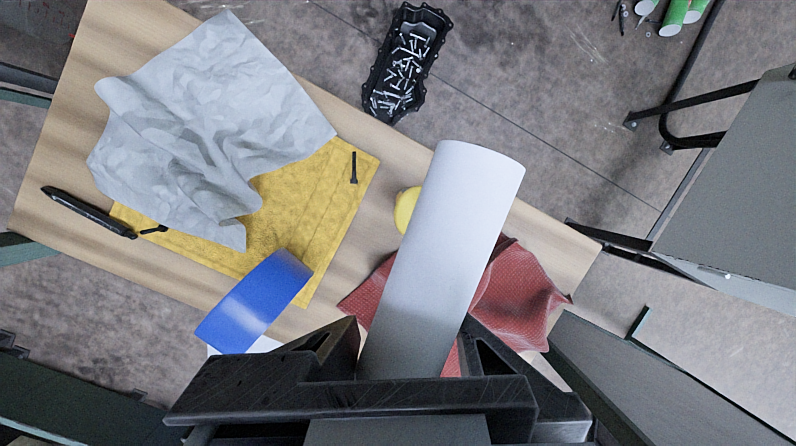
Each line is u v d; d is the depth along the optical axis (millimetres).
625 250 1288
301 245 348
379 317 103
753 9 1160
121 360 1191
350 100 1098
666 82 1180
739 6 1154
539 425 76
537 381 85
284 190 336
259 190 334
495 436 63
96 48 302
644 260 1102
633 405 418
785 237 563
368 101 1017
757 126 703
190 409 62
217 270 345
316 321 369
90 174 321
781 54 1199
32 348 1155
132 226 330
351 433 57
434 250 91
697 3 1081
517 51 1116
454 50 1098
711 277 736
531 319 351
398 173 347
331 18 1048
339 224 348
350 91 1093
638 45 1148
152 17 302
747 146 703
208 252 341
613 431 320
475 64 1112
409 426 58
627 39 1141
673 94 1167
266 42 1044
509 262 373
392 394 61
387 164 345
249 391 65
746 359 1434
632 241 899
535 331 346
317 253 351
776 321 1412
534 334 346
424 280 92
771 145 658
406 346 94
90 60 304
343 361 98
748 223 628
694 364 1415
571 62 1138
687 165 1246
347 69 1080
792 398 1497
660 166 1237
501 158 86
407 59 1075
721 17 1155
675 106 994
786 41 1192
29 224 325
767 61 1199
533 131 1171
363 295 367
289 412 60
